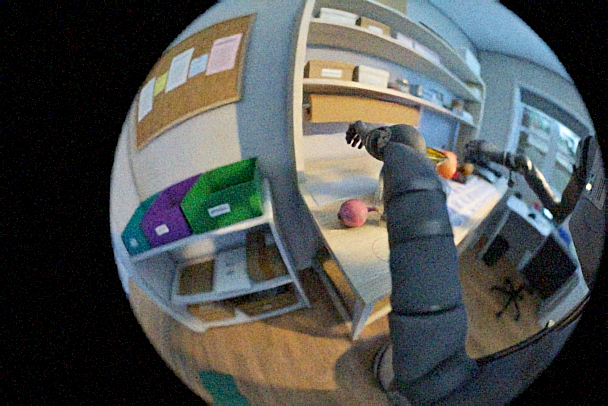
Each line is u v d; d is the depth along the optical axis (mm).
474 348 584
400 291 116
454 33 609
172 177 380
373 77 508
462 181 711
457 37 649
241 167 592
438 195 140
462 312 90
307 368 555
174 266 464
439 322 82
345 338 780
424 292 101
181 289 379
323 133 777
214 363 289
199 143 428
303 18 212
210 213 344
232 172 575
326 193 532
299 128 476
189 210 289
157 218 197
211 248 671
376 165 818
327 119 548
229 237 724
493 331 646
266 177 736
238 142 559
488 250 1269
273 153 693
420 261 114
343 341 760
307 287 1088
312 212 439
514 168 321
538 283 450
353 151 934
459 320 85
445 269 106
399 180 152
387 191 164
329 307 970
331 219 420
